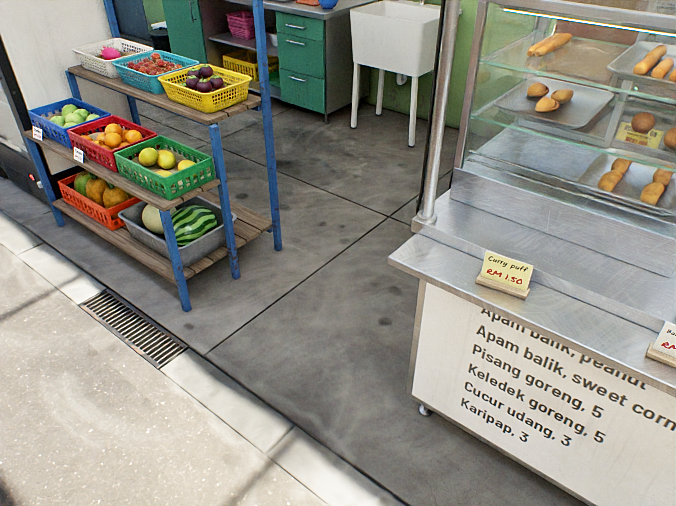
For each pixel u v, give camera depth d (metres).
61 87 2.673
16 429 1.854
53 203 2.786
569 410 1.414
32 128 2.639
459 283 1.247
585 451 1.448
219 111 2.147
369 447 1.803
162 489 1.679
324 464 1.751
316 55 3.717
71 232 2.847
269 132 2.325
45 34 2.522
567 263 1.254
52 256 2.672
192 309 2.358
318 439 1.836
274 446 1.803
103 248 2.730
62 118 2.496
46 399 1.958
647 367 1.040
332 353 2.149
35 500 1.647
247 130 3.948
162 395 1.976
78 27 2.628
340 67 3.864
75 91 2.676
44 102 2.635
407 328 2.267
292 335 2.231
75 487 1.682
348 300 2.411
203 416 1.902
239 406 1.937
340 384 2.021
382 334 2.238
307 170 3.435
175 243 2.134
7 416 1.897
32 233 2.866
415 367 1.749
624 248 1.244
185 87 2.232
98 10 2.674
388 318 2.317
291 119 4.122
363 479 1.709
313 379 2.040
